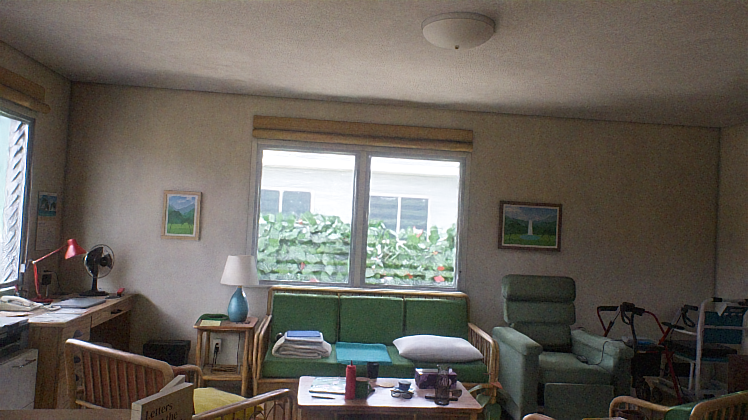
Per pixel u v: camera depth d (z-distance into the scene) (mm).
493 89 4190
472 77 3889
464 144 4872
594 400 3836
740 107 4406
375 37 3165
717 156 5189
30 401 3198
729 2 2505
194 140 4725
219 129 4748
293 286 4749
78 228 4616
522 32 2975
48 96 4271
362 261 4845
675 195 5140
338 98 4749
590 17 2733
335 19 2920
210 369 4457
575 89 4081
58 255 4572
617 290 5063
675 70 3523
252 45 3430
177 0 2785
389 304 4674
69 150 4624
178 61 3878
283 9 2822
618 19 2744
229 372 4396
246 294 4736
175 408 958
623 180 5095
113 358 2375
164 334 4662
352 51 3442
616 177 5089
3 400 2920
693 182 5160
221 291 4716
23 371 3099
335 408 2980
